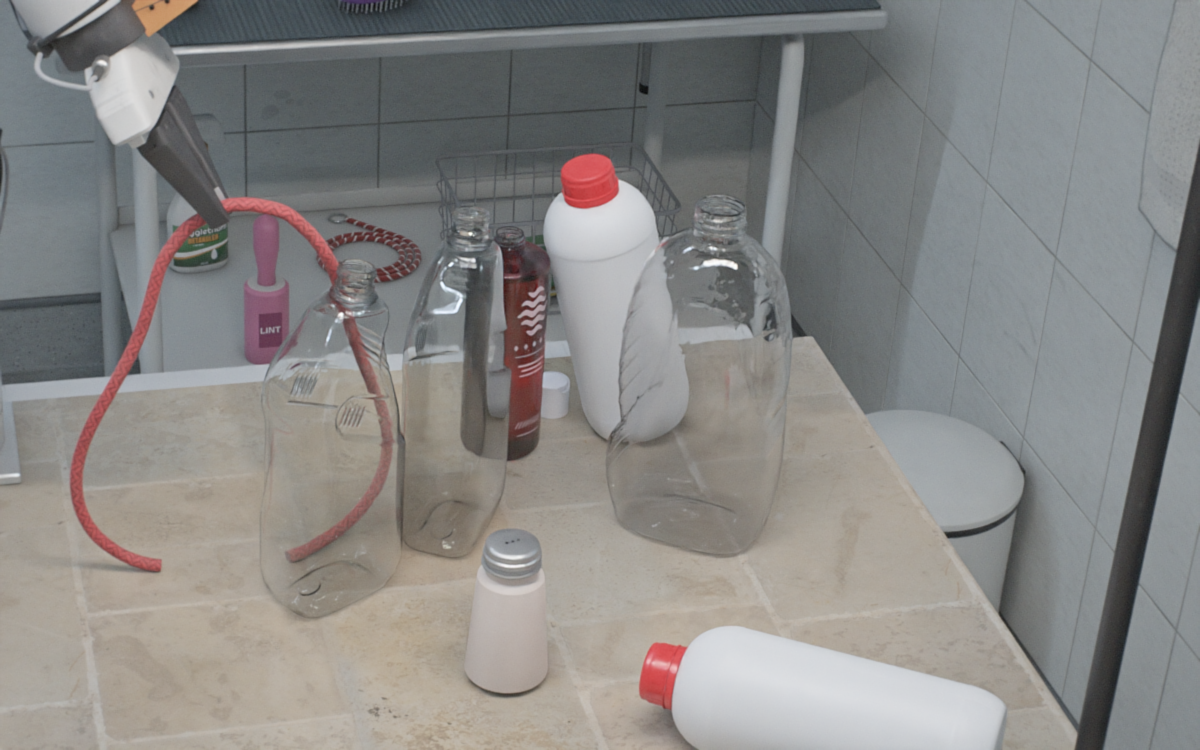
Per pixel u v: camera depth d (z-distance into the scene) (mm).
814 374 2059
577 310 1868
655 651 1612
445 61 3651
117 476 1863
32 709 1620
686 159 3852
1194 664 2653
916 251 3280
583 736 1631
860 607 1777
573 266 1842
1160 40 2605
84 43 1534
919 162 3244
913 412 3038
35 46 1537
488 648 1645
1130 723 2808
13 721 1608
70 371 3720
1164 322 1399
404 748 1609
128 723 1614
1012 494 2916
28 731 1600
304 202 3531
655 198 3672
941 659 1729
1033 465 2993
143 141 1535
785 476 1921
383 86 3644
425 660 1691
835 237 3559
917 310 3294
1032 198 2932
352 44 2821
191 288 3325
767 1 2986
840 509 1885
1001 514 2892
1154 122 2443
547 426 1962
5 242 3603
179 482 1861
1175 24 2395
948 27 3119
